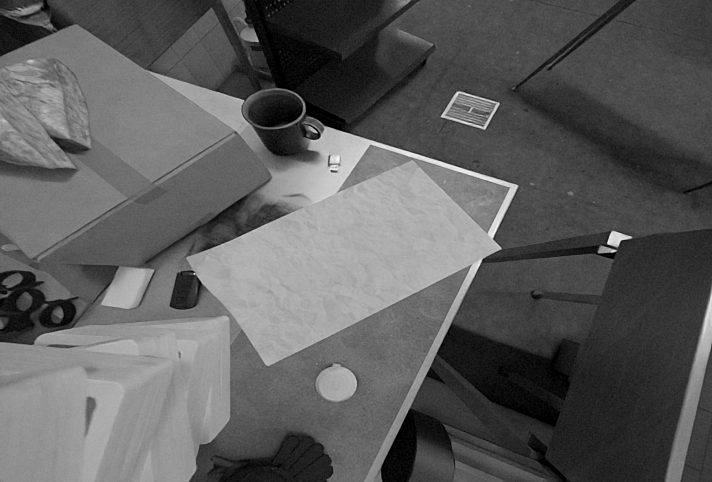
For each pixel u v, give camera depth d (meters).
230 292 0.284
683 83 1.434
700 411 0.265
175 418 0.185
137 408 0.144
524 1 1.610
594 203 1.241
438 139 1.341
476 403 0.478
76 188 0.216
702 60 1.478
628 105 1.395
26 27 0.586
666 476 0.195
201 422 0.226
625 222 1.214
